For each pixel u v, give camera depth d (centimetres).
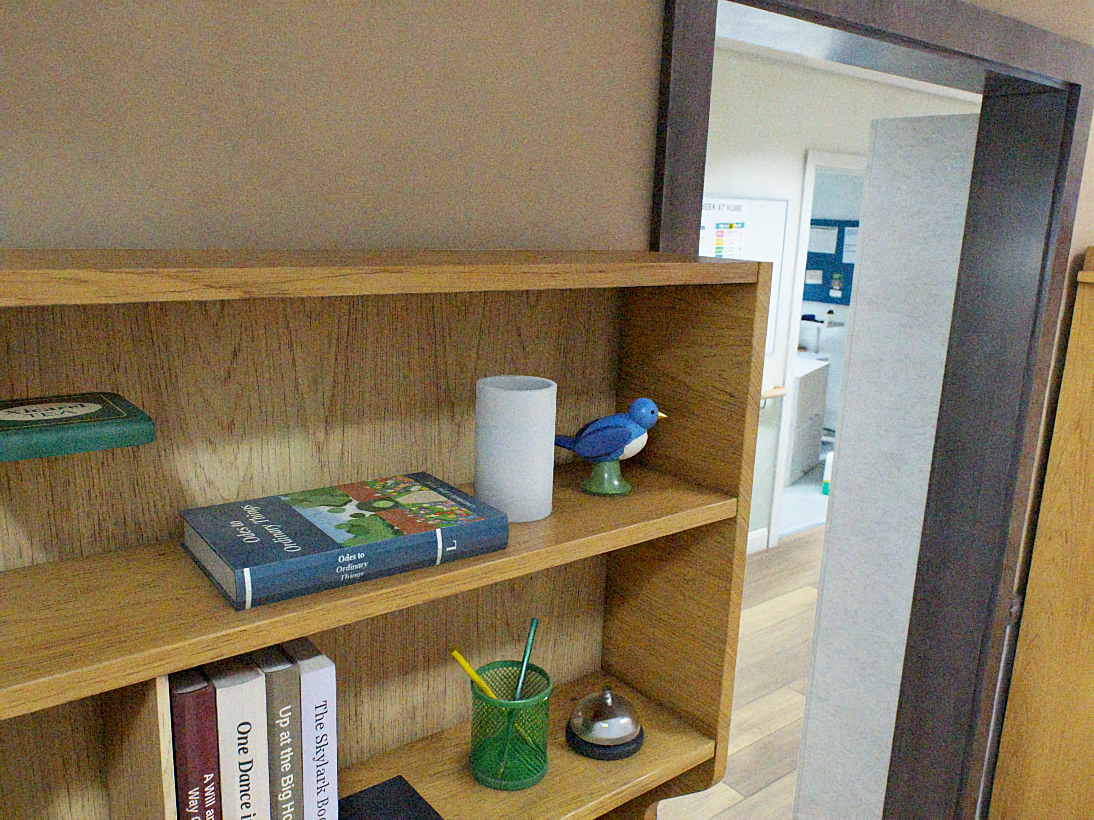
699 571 96.8
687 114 104.6
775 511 487.3
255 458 78.1
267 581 62.7
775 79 420.3
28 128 65.7
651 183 105.6
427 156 86.5
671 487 94.0
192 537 71.0
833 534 233.9
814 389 625.3
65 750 72.9
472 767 89.7
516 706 85.8
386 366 84.4
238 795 64.1
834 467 231.6
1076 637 188.6
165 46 70.3
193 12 71.0
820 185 707.5
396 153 84.4
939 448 194.8
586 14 94.9
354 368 82.4
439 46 85.0
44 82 65.7
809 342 731.7
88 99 67.7
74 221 68.7
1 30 63.5
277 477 79.8
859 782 236.1
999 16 143.3
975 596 192.1
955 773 200.3
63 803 73.7
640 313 99.5
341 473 83.7
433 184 87.5
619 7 97.5
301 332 78.5
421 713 95.5
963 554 193.1
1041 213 173.2
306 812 69.3
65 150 67.4
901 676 209.4
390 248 86.0
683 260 83.2
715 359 91.7
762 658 367.9
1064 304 185.0
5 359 64.7
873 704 230.1
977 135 182.0
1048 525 190.6
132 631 58.7
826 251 708.4
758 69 411.7
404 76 83.4
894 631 223.0
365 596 65.6
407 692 93.7
